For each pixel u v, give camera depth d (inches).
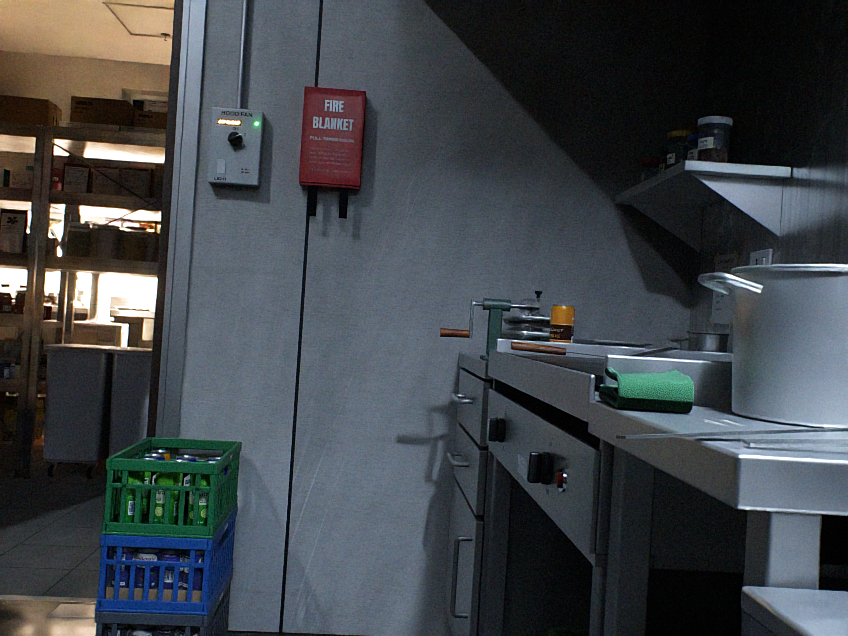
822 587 72.94
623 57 106.02
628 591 39.71
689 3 106.55
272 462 103.15
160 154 193.72
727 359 80.35
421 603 104.05
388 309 104.10
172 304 102.16
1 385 182.78
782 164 83.99
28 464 182.87
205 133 103.02
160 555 87.15
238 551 102.84
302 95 103.72
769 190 83.50
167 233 106.58
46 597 110.70
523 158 105.21
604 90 105.85
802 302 34.51
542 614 80.07
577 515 44.44
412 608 103.98
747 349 36.69
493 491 77.95
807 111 79.79
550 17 105.54
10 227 185.09
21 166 265.21
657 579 80.72
